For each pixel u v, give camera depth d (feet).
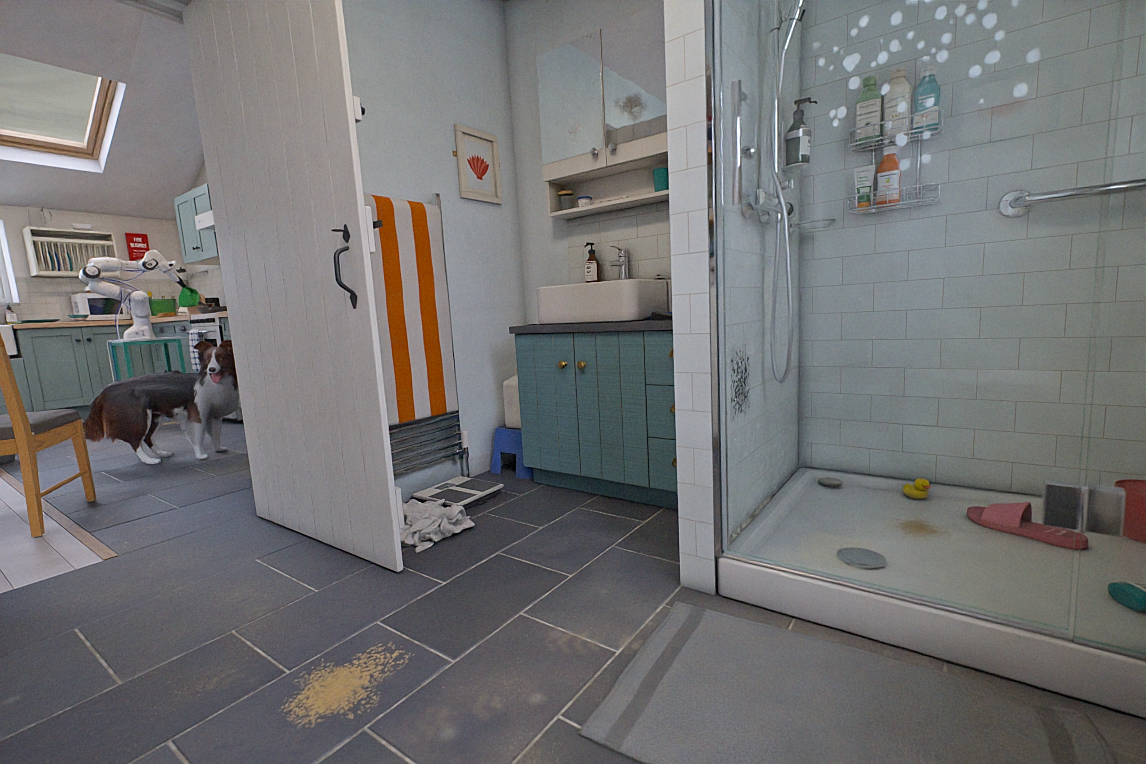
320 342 5.564
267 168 5.681
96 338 16.225
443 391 7.340
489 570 5.321
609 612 4.472
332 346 5.437
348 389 5.377
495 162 8.526
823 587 4.072
